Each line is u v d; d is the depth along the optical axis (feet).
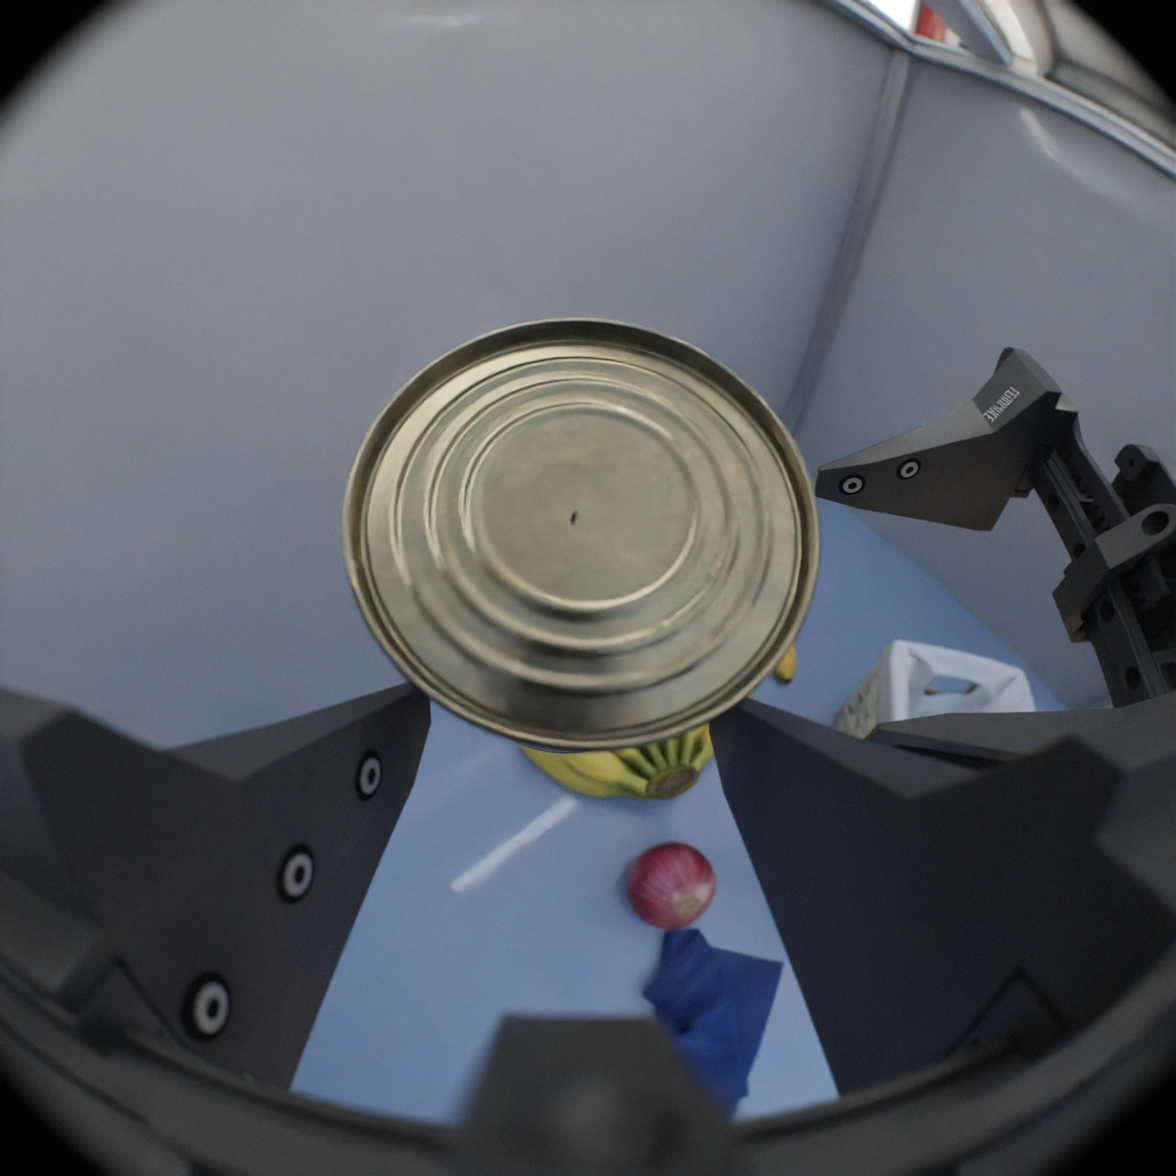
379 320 0.727
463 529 0.247
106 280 0.387
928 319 1.406
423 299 0.752
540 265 0.850
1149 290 0.719
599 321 0.284
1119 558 0.275
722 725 0.308
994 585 1.708
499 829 1.360
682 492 0.263
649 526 0.255
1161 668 0.255
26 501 0.456
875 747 0.203
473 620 0.233
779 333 1.595
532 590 0.239
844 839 0.179
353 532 0.236
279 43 0.316
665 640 0.236
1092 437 1.117
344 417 0.808
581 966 1.148
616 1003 1.090
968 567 1.781
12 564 0.477
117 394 0.494
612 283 0.993
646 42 0.579
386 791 0.252
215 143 0.369
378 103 0.462
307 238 0.552
